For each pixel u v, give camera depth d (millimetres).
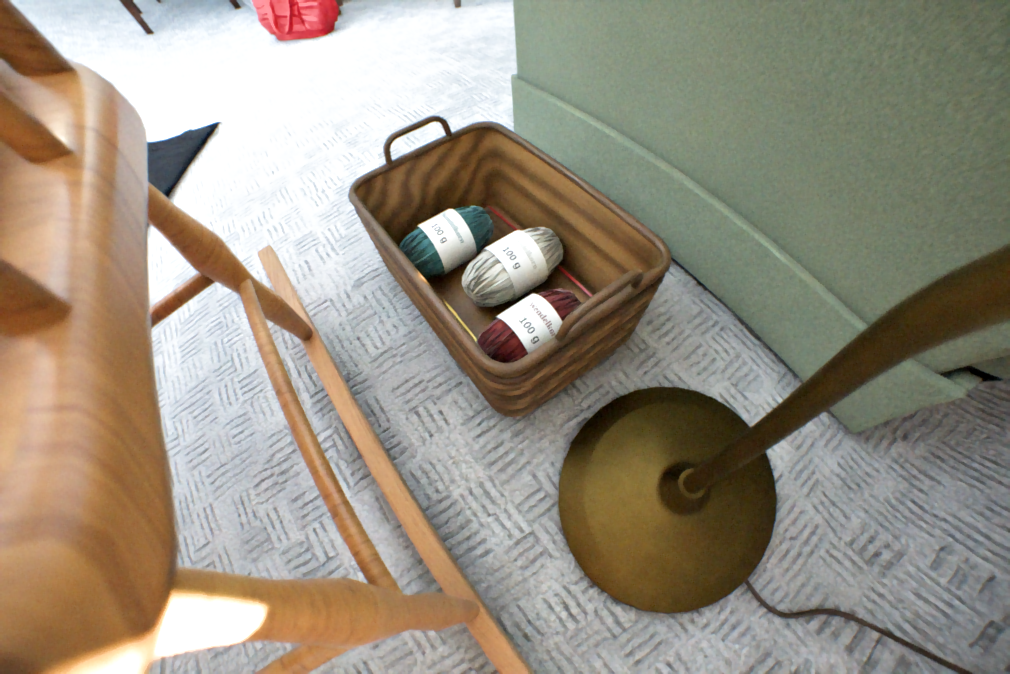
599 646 378
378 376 565
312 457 297
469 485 483
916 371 342
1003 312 112
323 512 477
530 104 675
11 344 94
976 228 275
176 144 990
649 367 538
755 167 406
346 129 906
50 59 201
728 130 408
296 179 822
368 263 671
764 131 369
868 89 279
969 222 276
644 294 434
